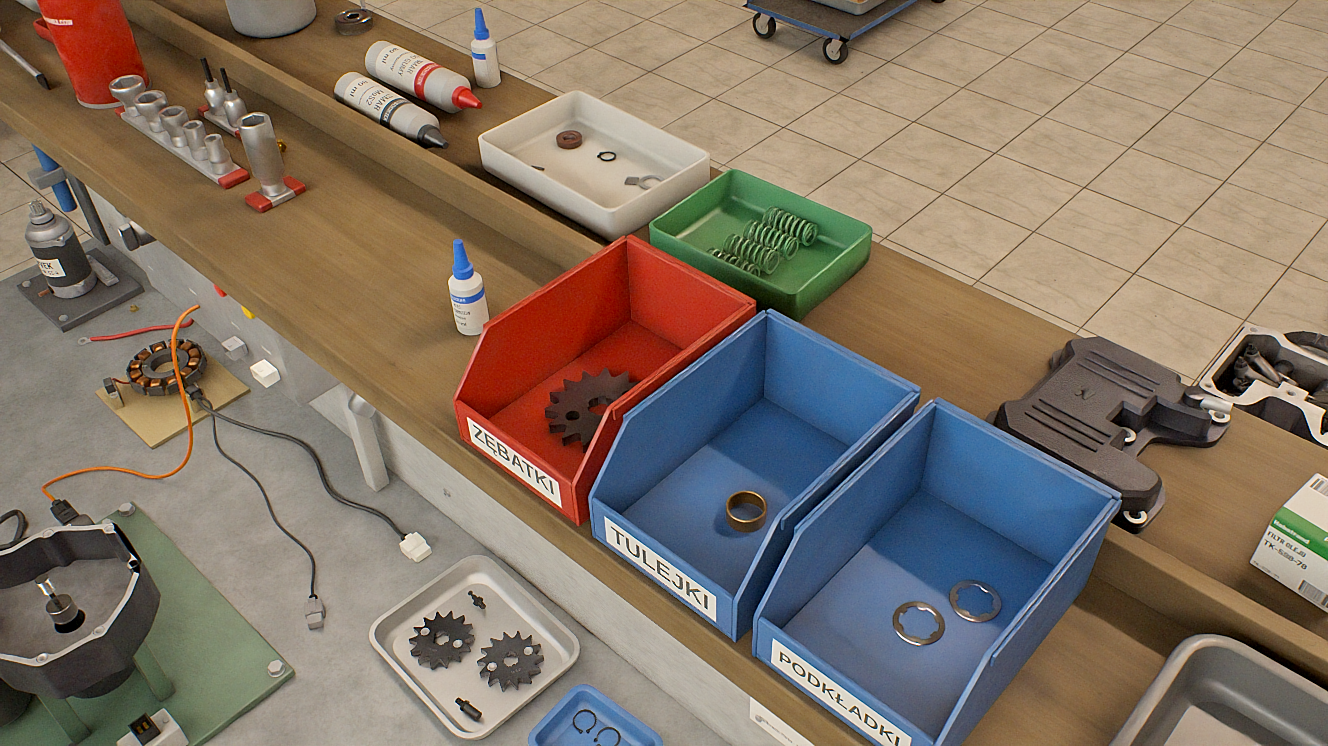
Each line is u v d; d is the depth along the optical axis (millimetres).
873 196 3284
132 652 993
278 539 1216
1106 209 3201
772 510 622
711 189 828
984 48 3966
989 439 572
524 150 918
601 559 612
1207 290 2913
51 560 1057
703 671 975
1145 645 554
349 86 954
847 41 3751
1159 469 641
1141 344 2763
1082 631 562
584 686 1044
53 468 1305
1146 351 2743
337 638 1118
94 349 1465
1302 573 565
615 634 1071
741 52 3995
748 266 763
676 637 597
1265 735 512
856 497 559
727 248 808
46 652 992
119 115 982
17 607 1029
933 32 4071
